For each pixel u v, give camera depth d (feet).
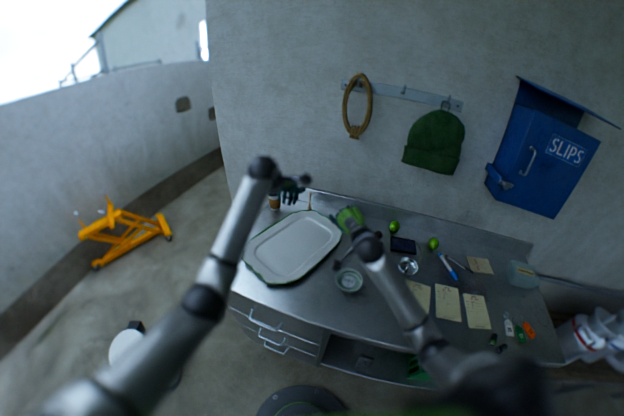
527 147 1.372
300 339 2.383
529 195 1.592
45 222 3.133
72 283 4.014
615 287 1.594
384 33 1.681
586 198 1.447
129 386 0.437
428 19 1.412
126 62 12.922
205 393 2.909
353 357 3.299
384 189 2.814
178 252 5.879
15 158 2.128
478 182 2.196
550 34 0.878
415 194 2.671
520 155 1.451
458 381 0.462
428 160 2.130
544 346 1.203
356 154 2.673
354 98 2.252
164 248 5.957
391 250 2.556
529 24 0.942
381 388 3.147
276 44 2.123
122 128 5.077
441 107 1.787
